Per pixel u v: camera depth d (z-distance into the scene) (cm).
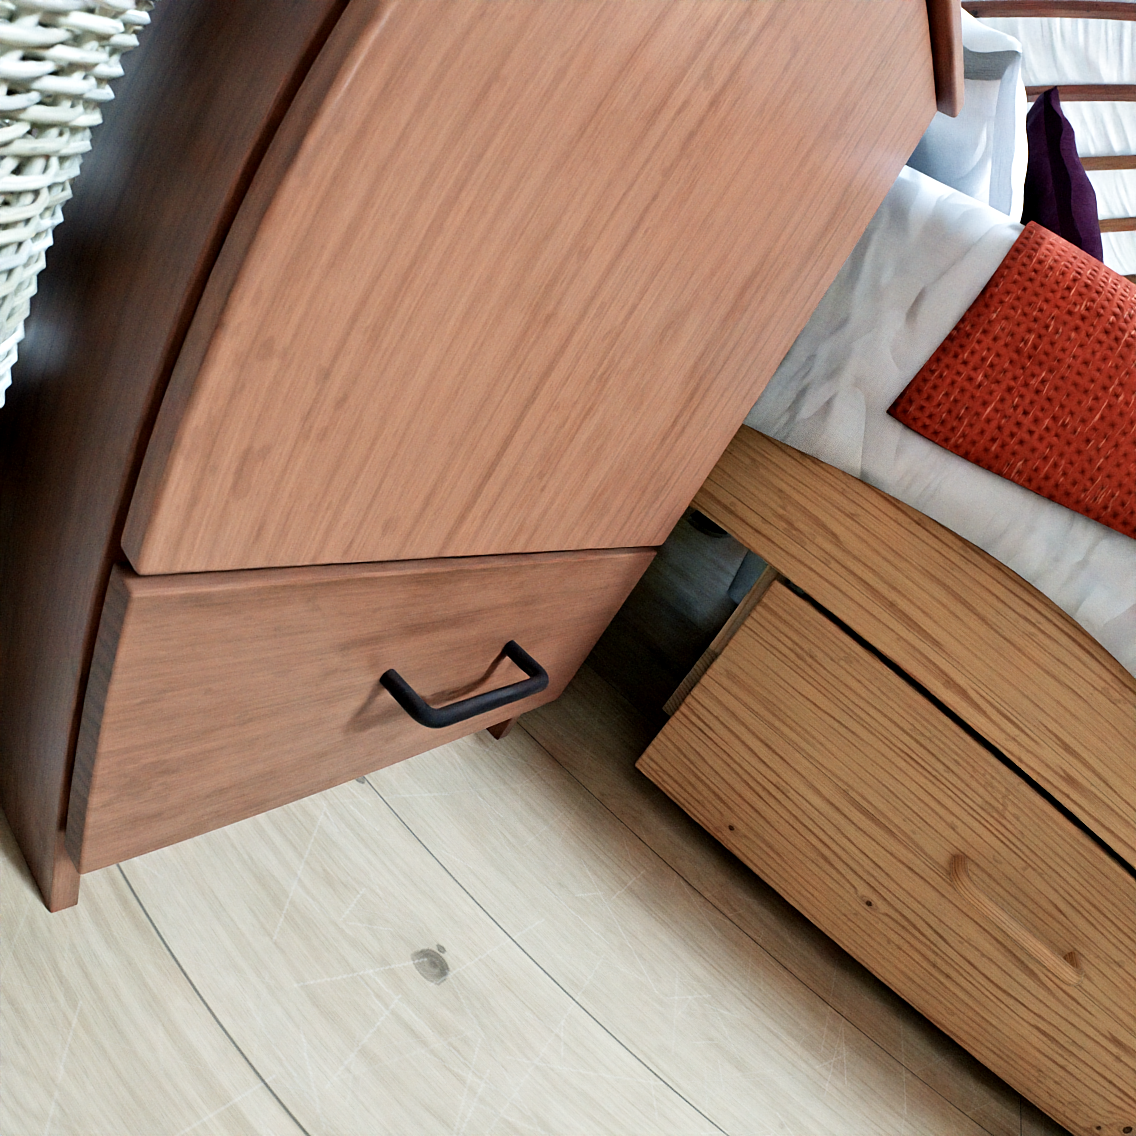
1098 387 38.4
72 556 19.7
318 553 23.3
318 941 33.5
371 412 21.1
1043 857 44.2
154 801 24.1
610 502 39.5
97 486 18.5
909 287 47.3
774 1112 36.8
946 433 46.0
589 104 18.8
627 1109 33.1
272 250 14.8
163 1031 24.3
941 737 48.5
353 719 32.7
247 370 16.5
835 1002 49.6
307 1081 26.2
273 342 16.6
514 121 17.4
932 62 33.6
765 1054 41.4
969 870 47.2
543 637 45.2
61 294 20.4
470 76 15.3
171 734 22.7
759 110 25.1
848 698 52.2
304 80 13.6
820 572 53.0
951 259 45.4
